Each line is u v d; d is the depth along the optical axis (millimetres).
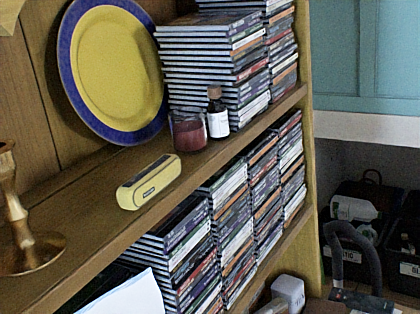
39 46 771
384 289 2750
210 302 875
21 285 564
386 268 2902
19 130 755
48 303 546
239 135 879
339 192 3224
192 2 1094
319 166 2943
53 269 583
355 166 3272
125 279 772
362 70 2259
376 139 2352
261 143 980
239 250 941
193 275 807
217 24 828
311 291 1342
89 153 882
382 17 2142
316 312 1283
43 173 801
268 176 1010
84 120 794
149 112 920
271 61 965
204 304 847
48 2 777
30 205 734
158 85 947
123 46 901
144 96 931
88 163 846
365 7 2149
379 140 2347
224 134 861
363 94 2301
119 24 895
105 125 830
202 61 864
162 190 726
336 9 2222
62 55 774
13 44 732
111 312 727
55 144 817
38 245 608
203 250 836
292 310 1282
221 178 862
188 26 849
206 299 852
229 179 877
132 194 667
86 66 829
